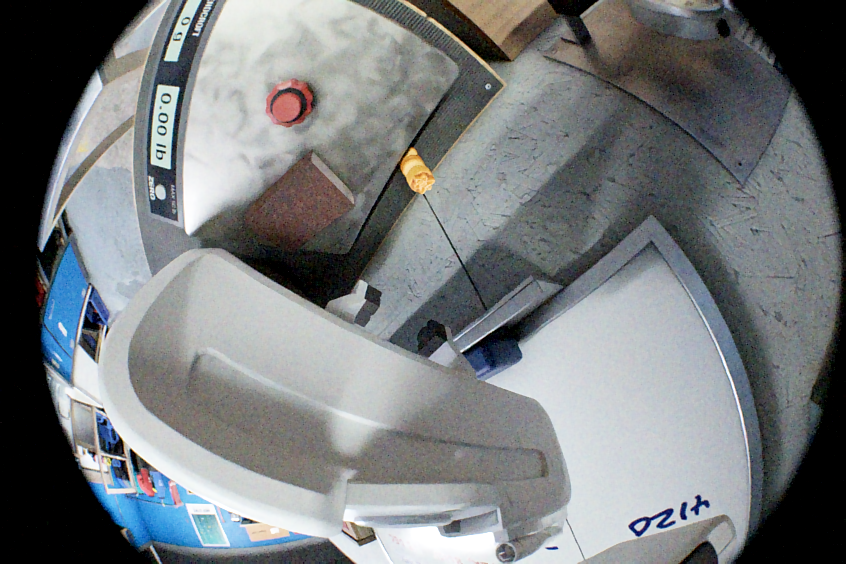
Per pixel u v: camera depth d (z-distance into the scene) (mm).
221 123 119
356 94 161
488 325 155
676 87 97
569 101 188
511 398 118
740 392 62
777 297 51
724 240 93
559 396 172
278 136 159
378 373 77
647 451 109
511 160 241
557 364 178
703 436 78
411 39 133
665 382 113
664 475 90
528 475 81
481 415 93
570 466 151
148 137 84
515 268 231
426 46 142
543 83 209
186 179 133
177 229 195
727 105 61
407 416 71
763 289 64
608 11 119
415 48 142
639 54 114
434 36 165
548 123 207
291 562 1195
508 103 245
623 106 147
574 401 162
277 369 53
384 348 89
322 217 226
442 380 96
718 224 96
